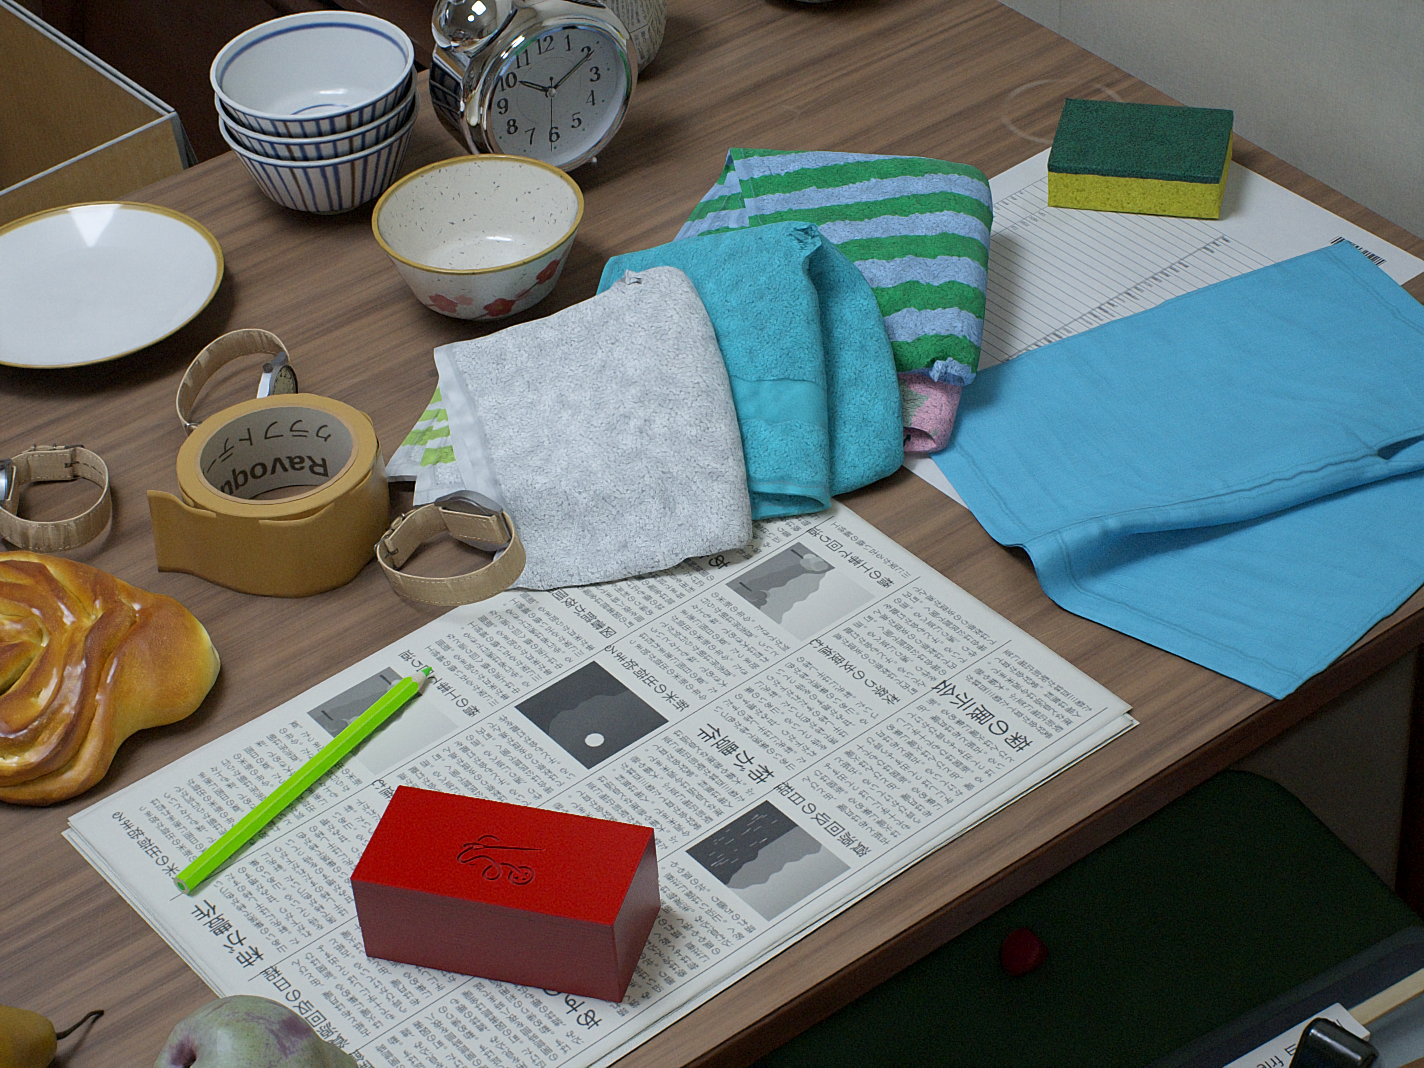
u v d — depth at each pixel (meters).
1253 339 1.650
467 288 1.656
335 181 1.753
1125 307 1.684
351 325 1.713
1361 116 1.758
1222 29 1.826
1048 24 1.966
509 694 1.464
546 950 1.298
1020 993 1.661
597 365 1.576
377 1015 1.310
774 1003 1.306
